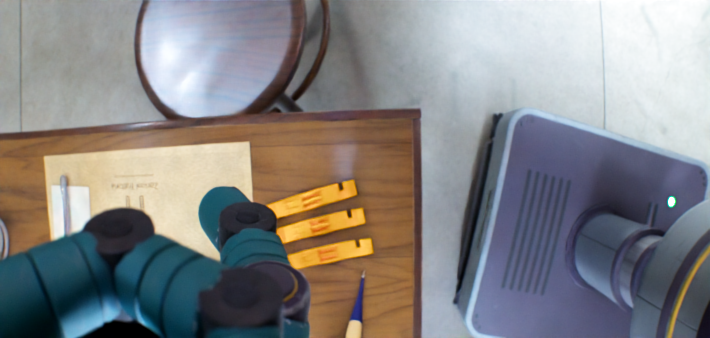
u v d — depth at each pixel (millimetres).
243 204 230
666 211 947
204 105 844
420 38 1252
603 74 1214
